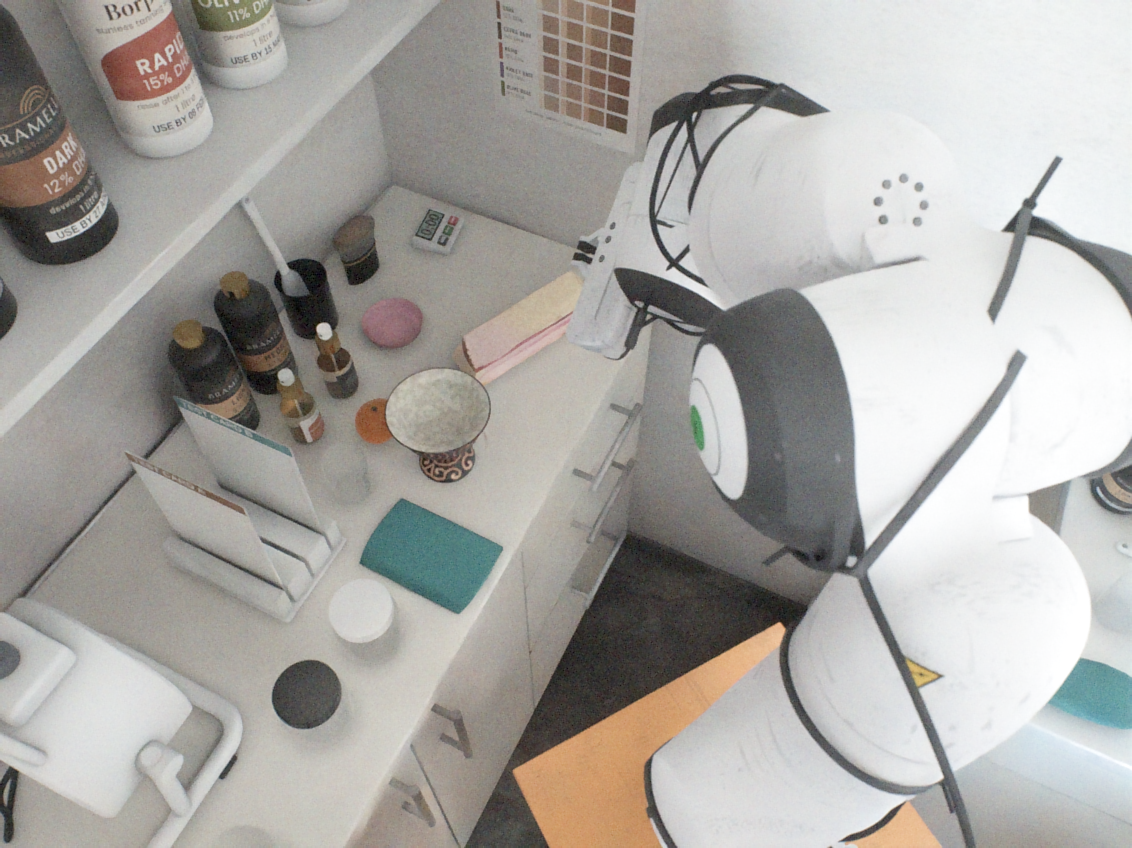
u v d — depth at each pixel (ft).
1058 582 1.249
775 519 1.244
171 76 2.667
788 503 1.209
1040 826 4.089
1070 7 2.806
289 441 3.912
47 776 2.516
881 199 1.353
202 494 3.003
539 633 5.046
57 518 3.561
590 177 4.228
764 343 1.190
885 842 2.993
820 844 1.827
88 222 2.534
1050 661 1.227
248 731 3.227
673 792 1.915
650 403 5.364
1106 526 3.769
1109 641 3.492
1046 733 3.313
